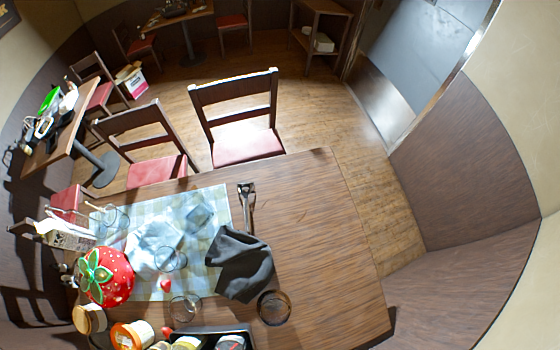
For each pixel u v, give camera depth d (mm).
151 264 497
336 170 677
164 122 784
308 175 665
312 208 614
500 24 273
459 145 831
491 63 446
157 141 895
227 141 1050
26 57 563
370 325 440
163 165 976
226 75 2041
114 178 1440
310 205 618
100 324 350
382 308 463
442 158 994
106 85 1357
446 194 996
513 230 443
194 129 1681
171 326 427
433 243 1138
